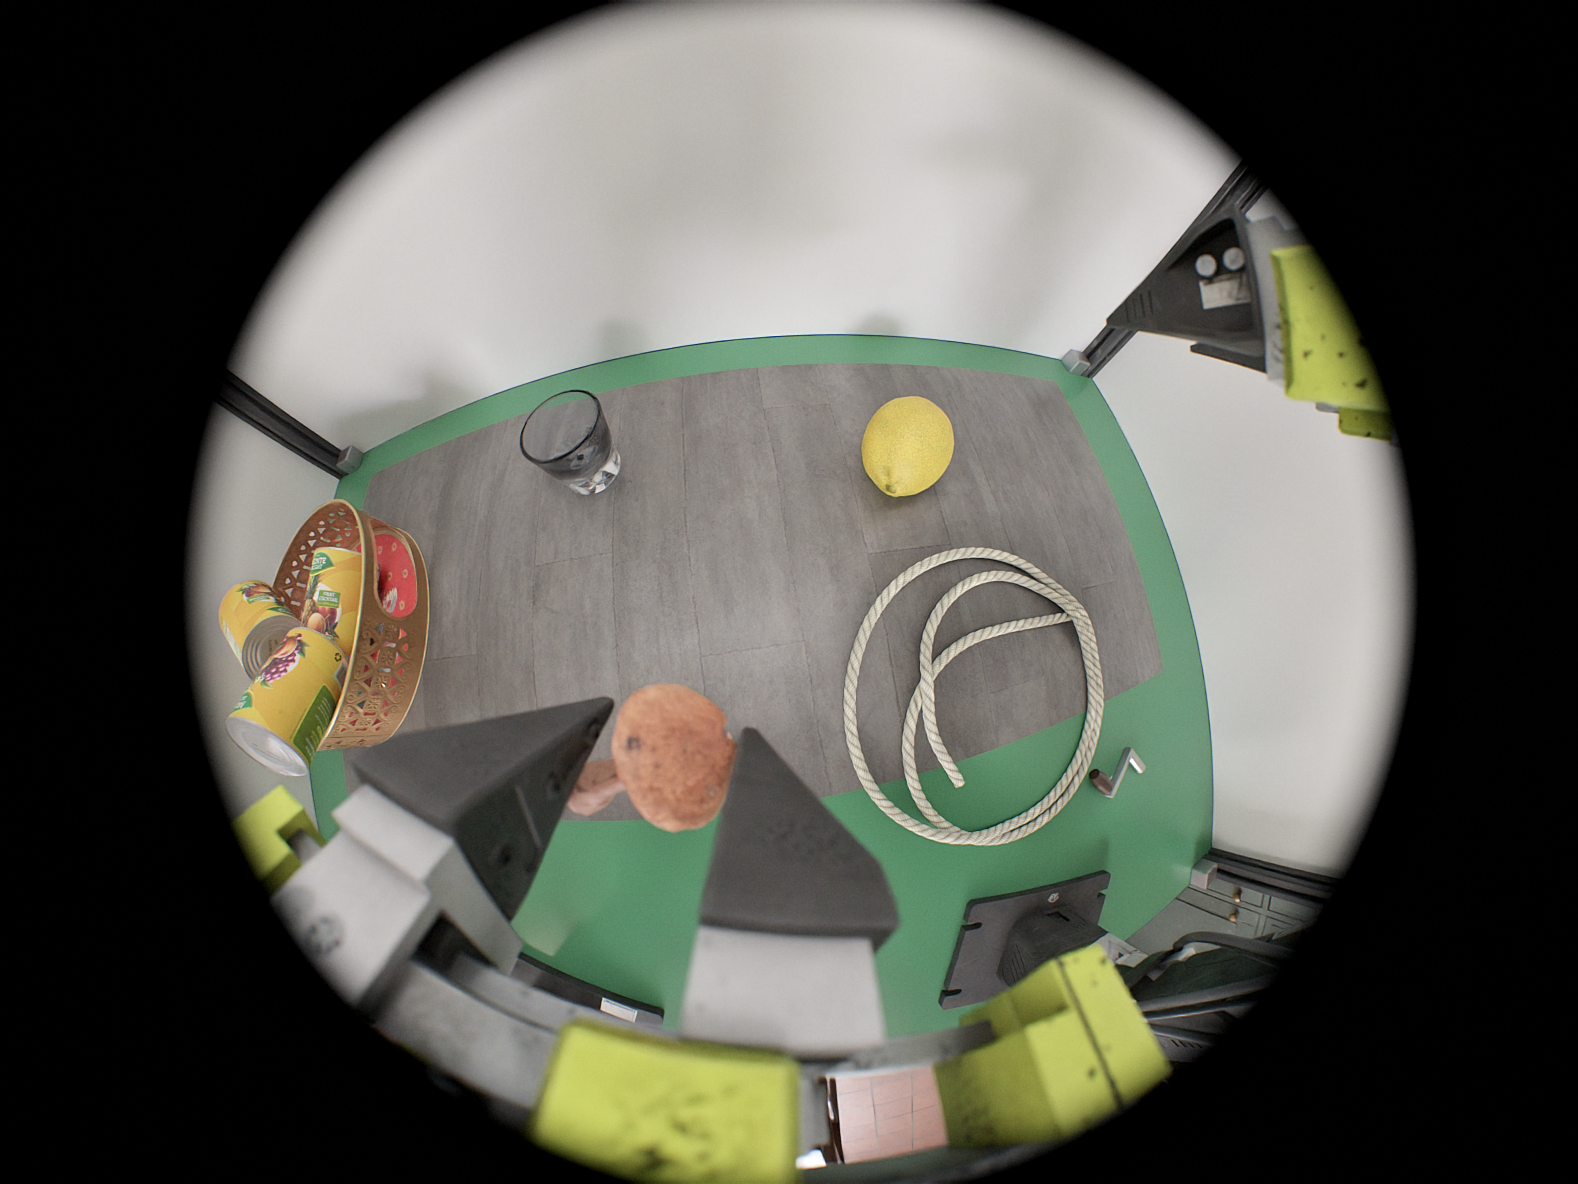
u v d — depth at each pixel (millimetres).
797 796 62
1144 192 133
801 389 326
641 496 285
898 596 281
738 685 254
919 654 270
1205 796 251
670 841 221
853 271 274
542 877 198
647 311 280
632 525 278
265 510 147
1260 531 206
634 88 87
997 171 161
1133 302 64
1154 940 548
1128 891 221
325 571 161
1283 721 175
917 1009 187
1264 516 198
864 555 287
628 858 213
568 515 275
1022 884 225
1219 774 249
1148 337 281
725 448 302
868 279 284
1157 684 282
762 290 285
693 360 330
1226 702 254
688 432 304
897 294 304
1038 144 127
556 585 260
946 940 210
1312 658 148
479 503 271
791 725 250
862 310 324
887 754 249
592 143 115
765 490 294
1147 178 118
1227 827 217
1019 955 181
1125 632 292
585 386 314
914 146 150
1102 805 247
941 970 201
